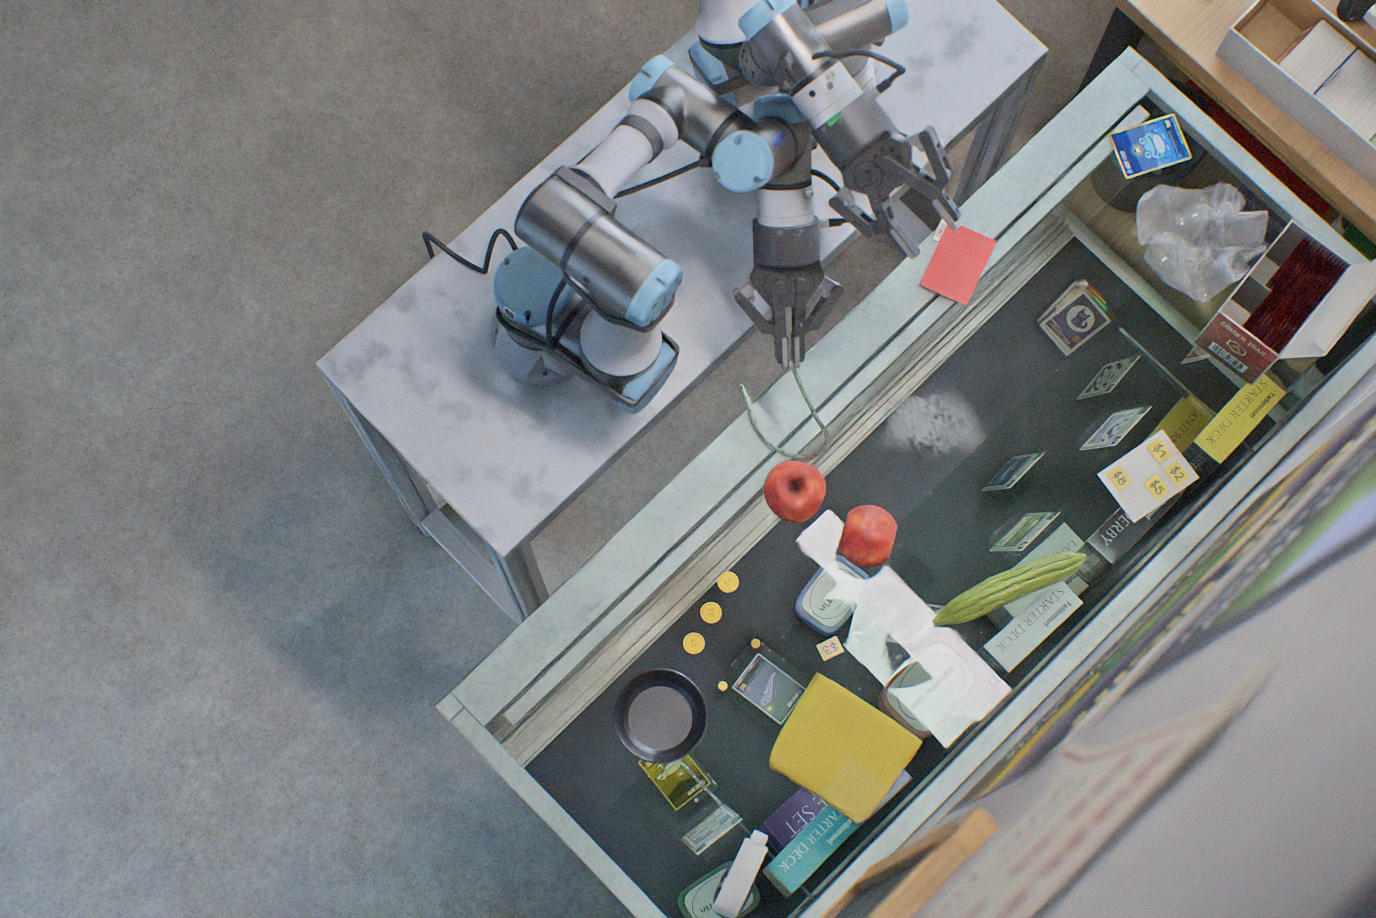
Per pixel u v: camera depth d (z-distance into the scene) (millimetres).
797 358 2426
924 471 3102
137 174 3634
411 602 3461
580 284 2398
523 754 3002
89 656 3440
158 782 3393
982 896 1005
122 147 3645
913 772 3000
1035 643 2615
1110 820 825
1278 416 3126
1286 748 639
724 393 3544
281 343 3564
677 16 3703
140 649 3443
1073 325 3148
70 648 3443
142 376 3550
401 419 2546
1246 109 2705
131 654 3441
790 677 3026
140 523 3491
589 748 3008
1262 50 2715
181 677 3432
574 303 2375
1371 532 948
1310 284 2477
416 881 3357
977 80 2648
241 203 3622
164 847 3369
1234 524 2130
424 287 2585
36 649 3442
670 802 2987
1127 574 3071
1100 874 757
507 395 2553
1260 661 901
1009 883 944
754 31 2172
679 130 2257
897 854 1791
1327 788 529
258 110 3661
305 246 3604
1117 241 3438
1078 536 3080
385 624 3452
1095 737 1333
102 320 3573
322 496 3502
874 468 3103
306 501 3500
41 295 3583
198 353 3559
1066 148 2642
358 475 3511
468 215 3617
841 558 3021
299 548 3482
